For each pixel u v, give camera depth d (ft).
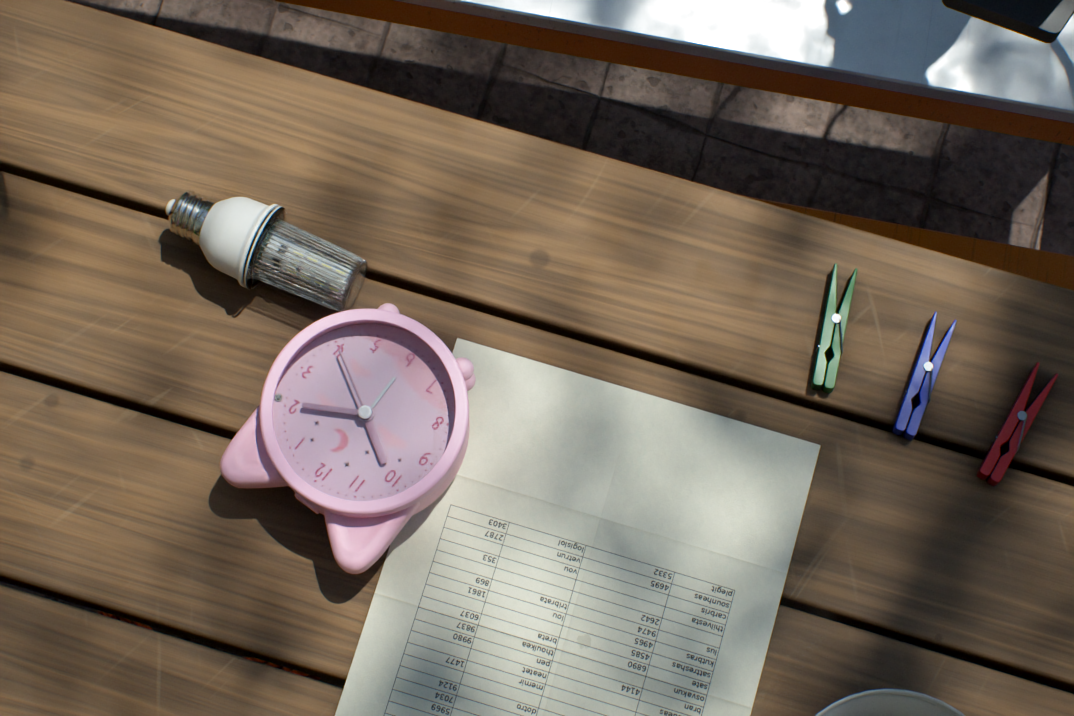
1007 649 3.643
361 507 3.524
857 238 3.865
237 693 3.589
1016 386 3.786
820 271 3.844
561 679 3.605
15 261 3.814
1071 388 3.787
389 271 3.824
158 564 3.651
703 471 3.722
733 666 3.619
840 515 3.708
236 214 3.692
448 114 3.920
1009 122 4.537
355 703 3.585
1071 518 3.716
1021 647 3.645
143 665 3.600
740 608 3.650
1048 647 3.646
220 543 3.665
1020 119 4.514
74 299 3.795
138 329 3.780
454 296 3.821
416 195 3.870
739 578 3.666
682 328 3.804
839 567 3.680
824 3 4.488
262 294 3.806
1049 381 3.759
